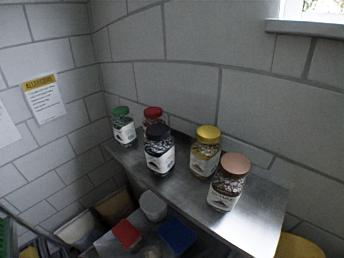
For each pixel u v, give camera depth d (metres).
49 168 0.903
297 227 0.374
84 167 1.152
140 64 0.622
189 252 0.657
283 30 0.217
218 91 0.427
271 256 0.219
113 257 0.631
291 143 0.318
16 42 0.536
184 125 0.596
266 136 0.367
